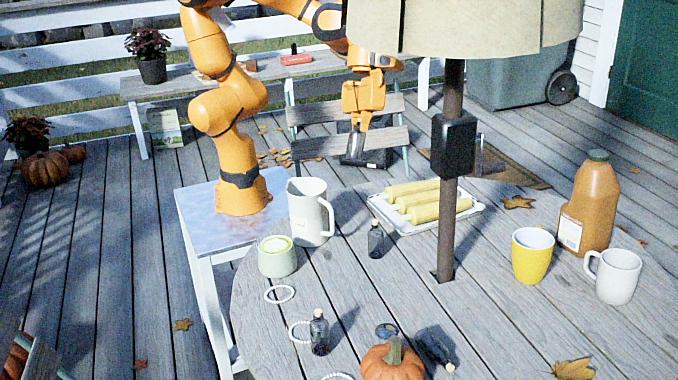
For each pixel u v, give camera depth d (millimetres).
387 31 912
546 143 3601
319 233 1453
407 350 1054
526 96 4078
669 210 2854
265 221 1729
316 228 1442
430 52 895
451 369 1066
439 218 1260
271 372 1108
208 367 2108
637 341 1125
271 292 1319
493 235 1472
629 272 1167
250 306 1280
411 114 4150
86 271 2674
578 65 4208
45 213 3170
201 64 1585
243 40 3988
